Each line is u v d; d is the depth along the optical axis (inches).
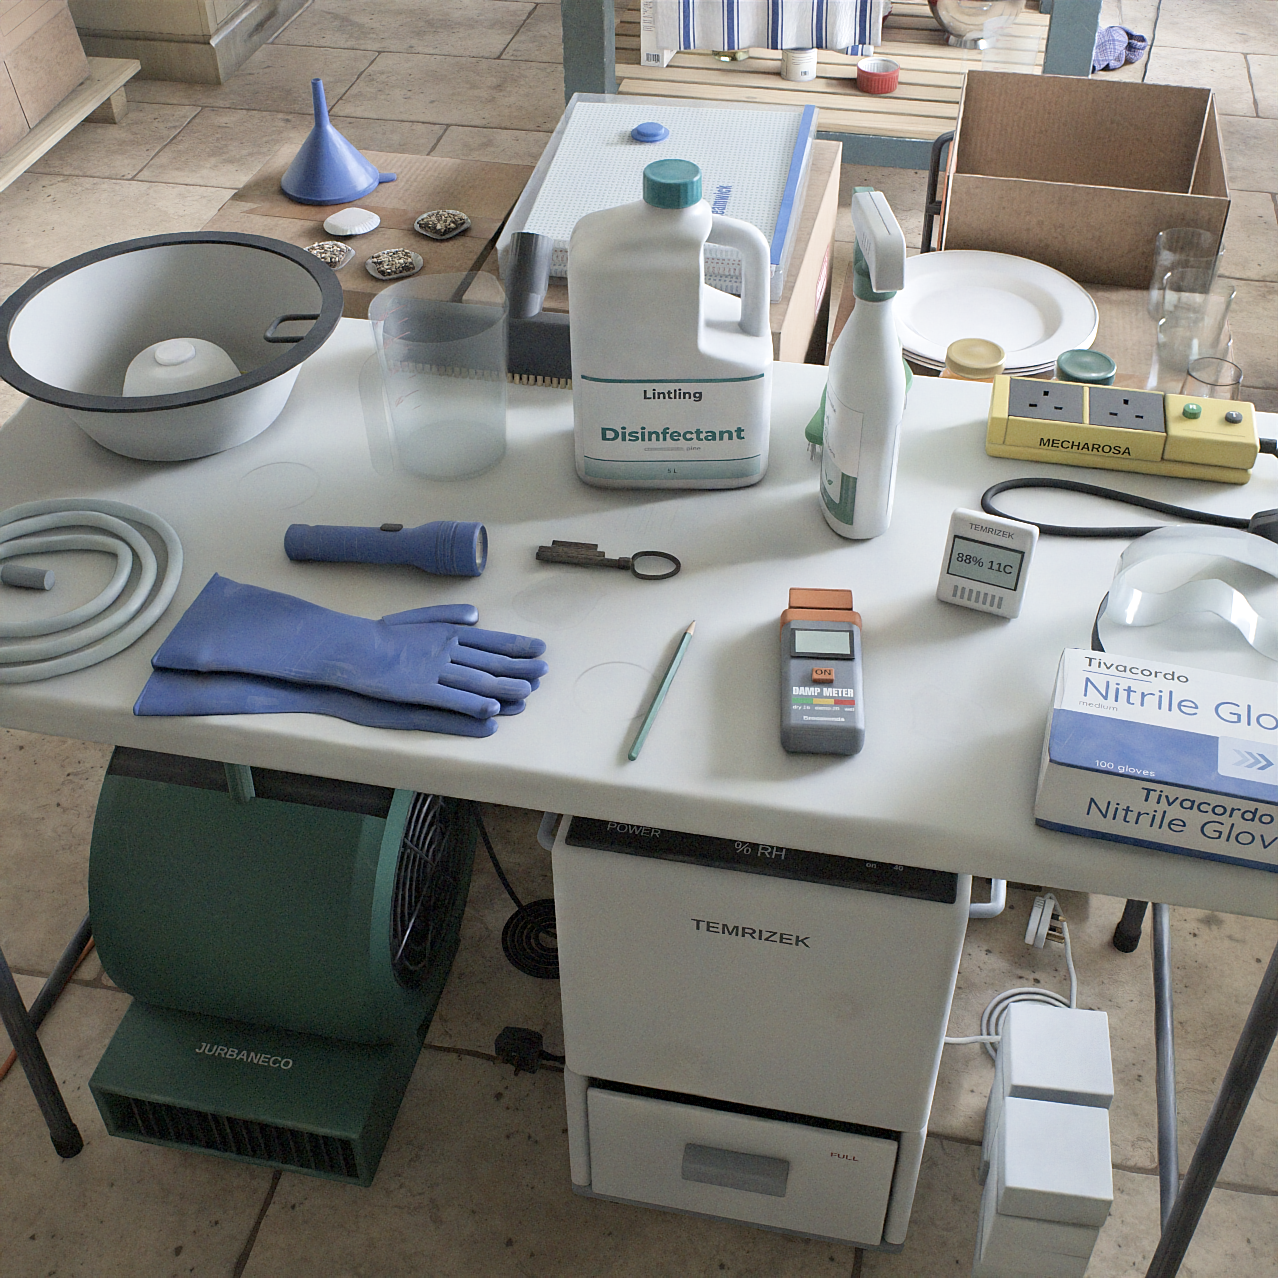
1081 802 42.77
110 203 138.26
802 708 45.92
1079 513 54.54
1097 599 51.12
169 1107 66.68
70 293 59.94
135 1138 68.17
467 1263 65.39
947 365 65.12
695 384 52.81
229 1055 67.01
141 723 47.73
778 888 50.80
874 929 50.83
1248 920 78.16
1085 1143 60.34
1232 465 55.11
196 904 63.06
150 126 150.25
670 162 50.88
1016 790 44.92
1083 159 87.23
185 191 139.75
